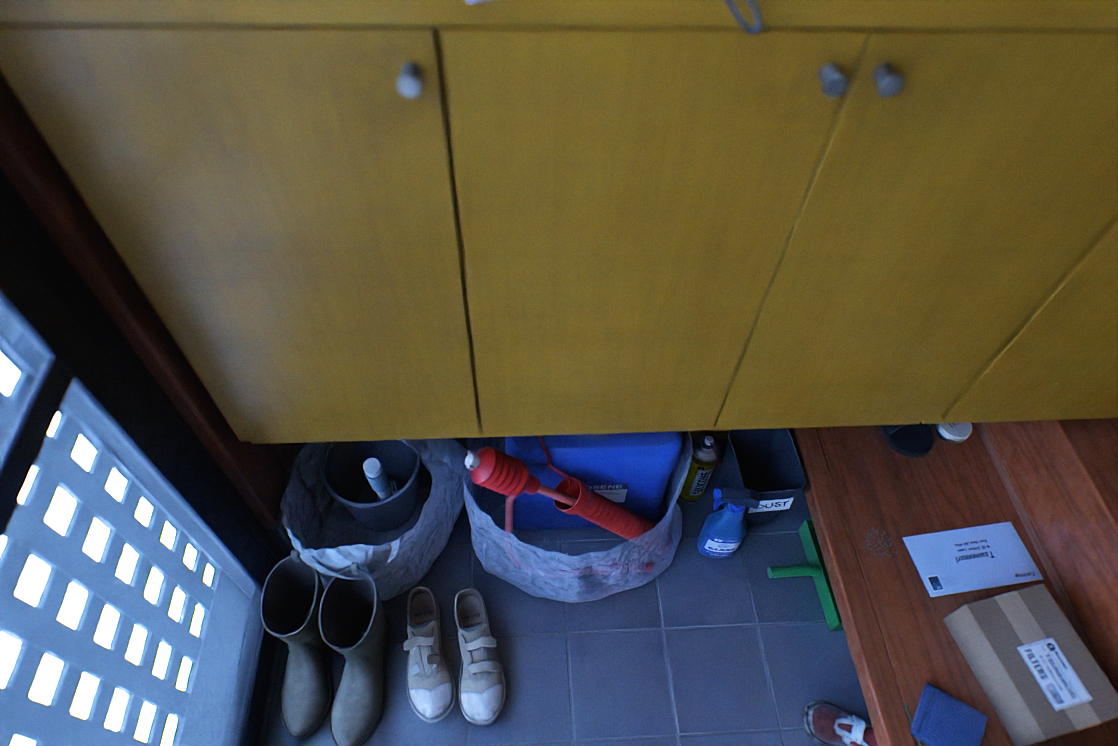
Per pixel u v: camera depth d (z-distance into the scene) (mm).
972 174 766
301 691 1305
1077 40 646
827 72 650
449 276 847
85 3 568
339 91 646
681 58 639
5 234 679
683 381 1054
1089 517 1238
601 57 634
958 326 982
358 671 1299
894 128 712
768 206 786
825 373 1057
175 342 963
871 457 1482
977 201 798
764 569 1535
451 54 624
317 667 1322
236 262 810
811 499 1436
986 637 1180
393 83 643
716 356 1008
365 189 737
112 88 632
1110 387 1134
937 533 1381
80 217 759
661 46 628
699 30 619
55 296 751
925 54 649
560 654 1414
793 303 923
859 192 777
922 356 1036
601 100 668
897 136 720
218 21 585
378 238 792
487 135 692
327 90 645
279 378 992
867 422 1181
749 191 768
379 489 1322
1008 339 1027
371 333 925
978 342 1016
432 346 953
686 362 1015
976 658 1211
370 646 1269
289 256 807
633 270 857
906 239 840
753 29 581
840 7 605
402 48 617
